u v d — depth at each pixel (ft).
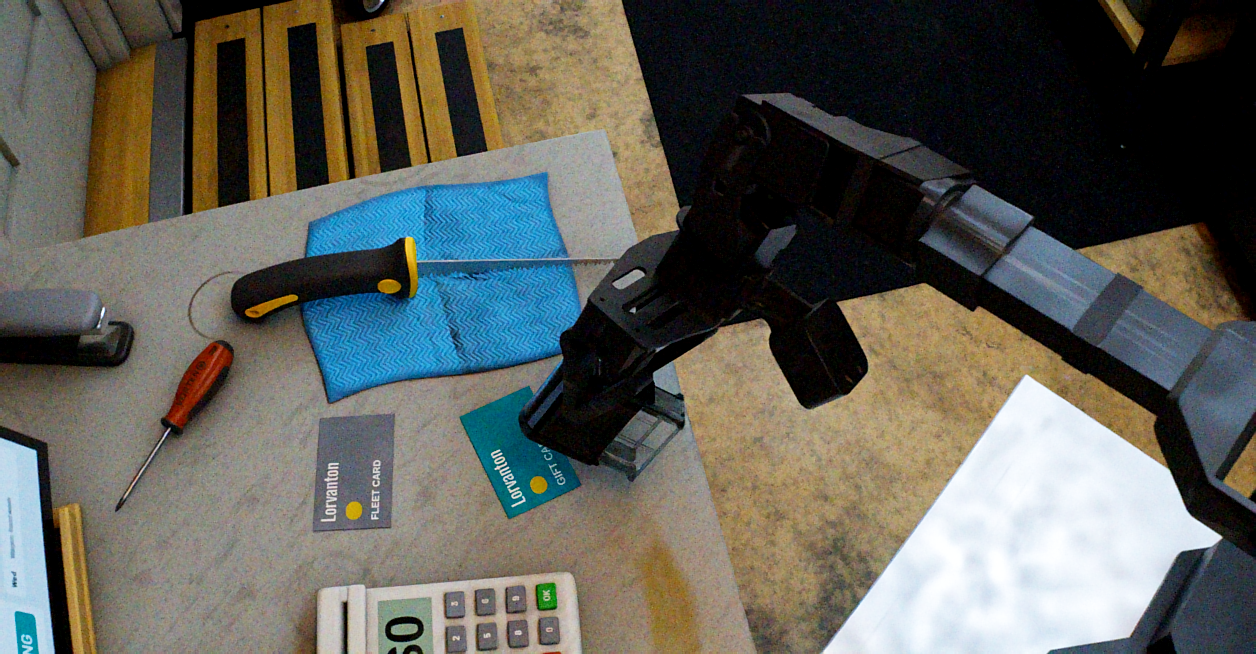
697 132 6.822
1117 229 6.349
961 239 1.618
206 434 2.549
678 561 2.355
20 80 5.311
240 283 2.620
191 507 2.450
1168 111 6.840
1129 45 6.259
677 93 7.000
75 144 5.870
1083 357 1.512
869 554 5.372
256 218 2.885
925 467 5.606
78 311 2.518
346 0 7.209
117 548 2.398
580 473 2.472
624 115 6.931
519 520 2.418
